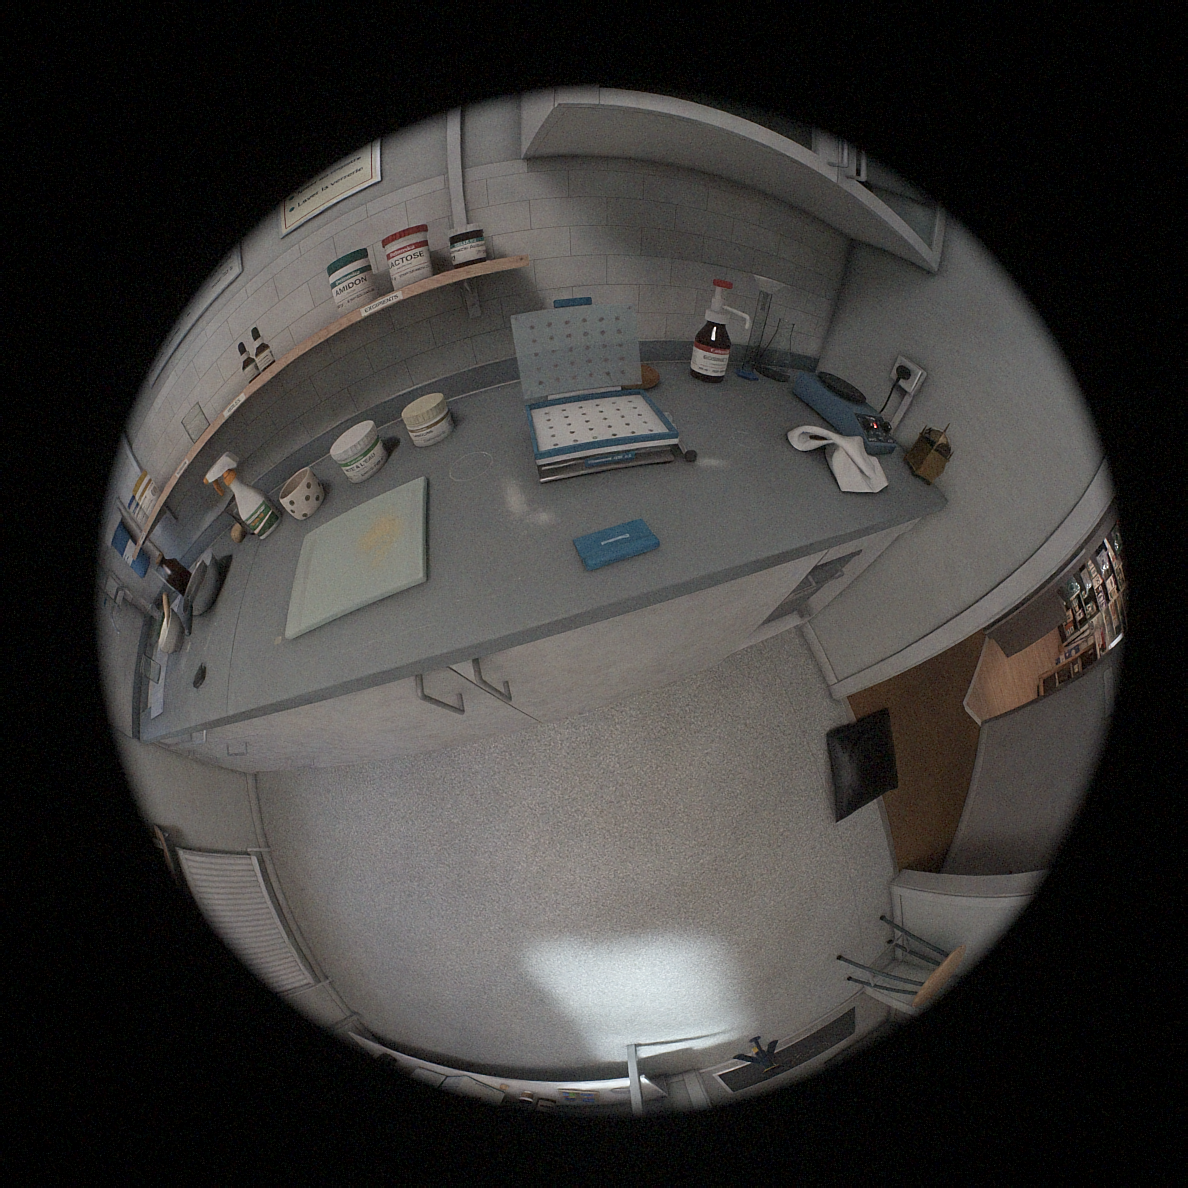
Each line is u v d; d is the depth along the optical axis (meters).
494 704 0.626
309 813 0.801
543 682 0.590
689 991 0.536
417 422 0.430
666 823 0.937
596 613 0.341
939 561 0.557
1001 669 1.082
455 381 0.537
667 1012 0.469
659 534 0.374
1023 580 0.276
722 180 0.192
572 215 0.280
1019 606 0.871
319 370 0.347
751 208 0.258
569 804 0.971
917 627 0.678
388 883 0.726
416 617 0.321
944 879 0.378
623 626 0.471
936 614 0.598
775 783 0.985
